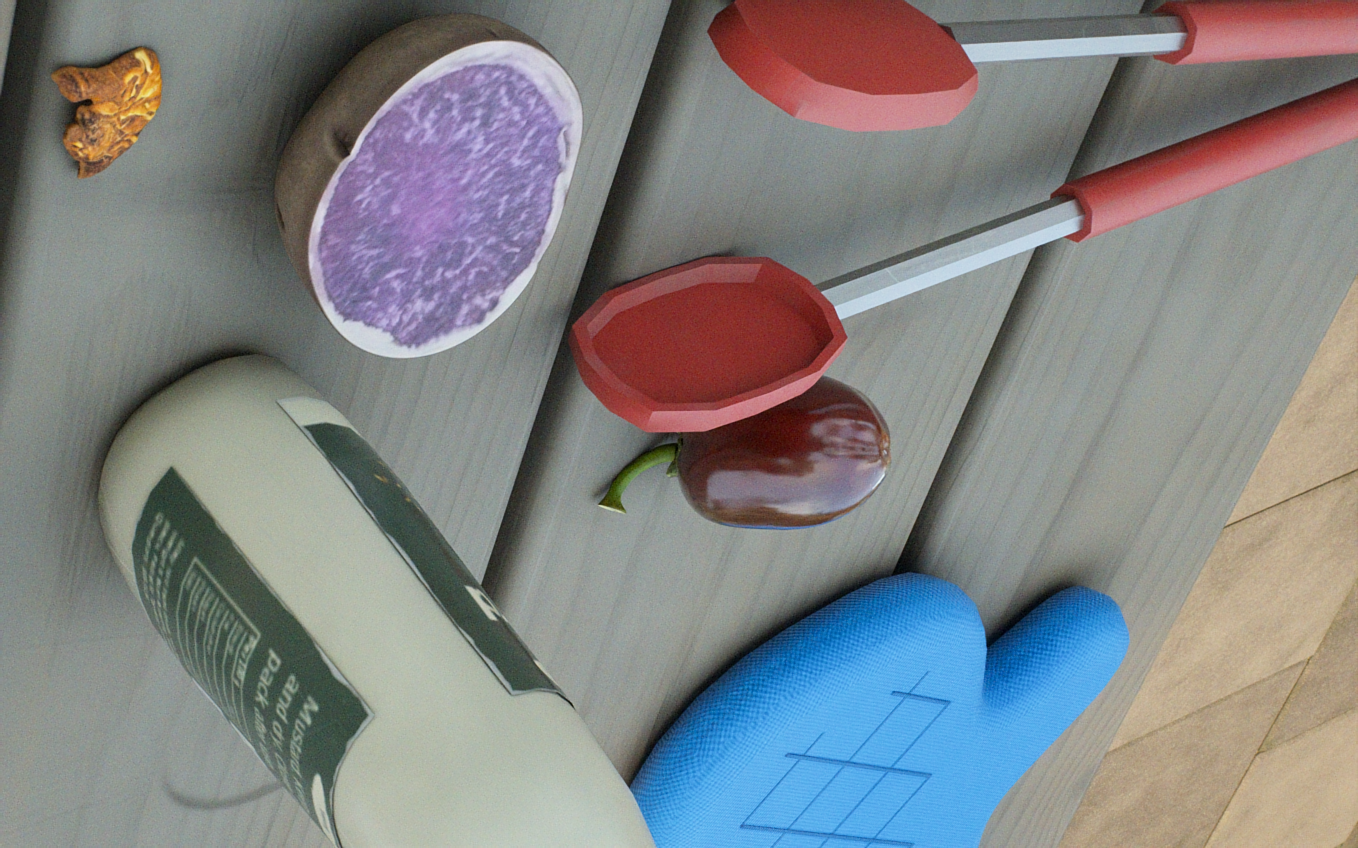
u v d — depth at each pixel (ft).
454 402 2.444
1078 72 2.664
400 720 2.080
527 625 2.723
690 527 2.778
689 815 2.972
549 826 2.050
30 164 2.015
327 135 2.039
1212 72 2.797
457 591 2.135
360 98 2.026
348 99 2.032
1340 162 3.051
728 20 2.266
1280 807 12.386
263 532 2.140
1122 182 2.692
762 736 2.950
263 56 2.063
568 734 2.089
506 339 2.430
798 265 2.604
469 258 2.182
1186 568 3.464
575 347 2.418
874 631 2.982
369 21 2.101
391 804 2.077
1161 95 2.771
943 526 3.066
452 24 2.041
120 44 1.979
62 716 2.410
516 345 2.443
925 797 3.245
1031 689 3.248
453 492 2.524
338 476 2.163
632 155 2.409
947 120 2.333
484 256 2.191
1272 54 2.672
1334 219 3.123
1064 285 2.891
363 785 2.090
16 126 2.010
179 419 2.188
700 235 2.491
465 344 2.402
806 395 2.577
